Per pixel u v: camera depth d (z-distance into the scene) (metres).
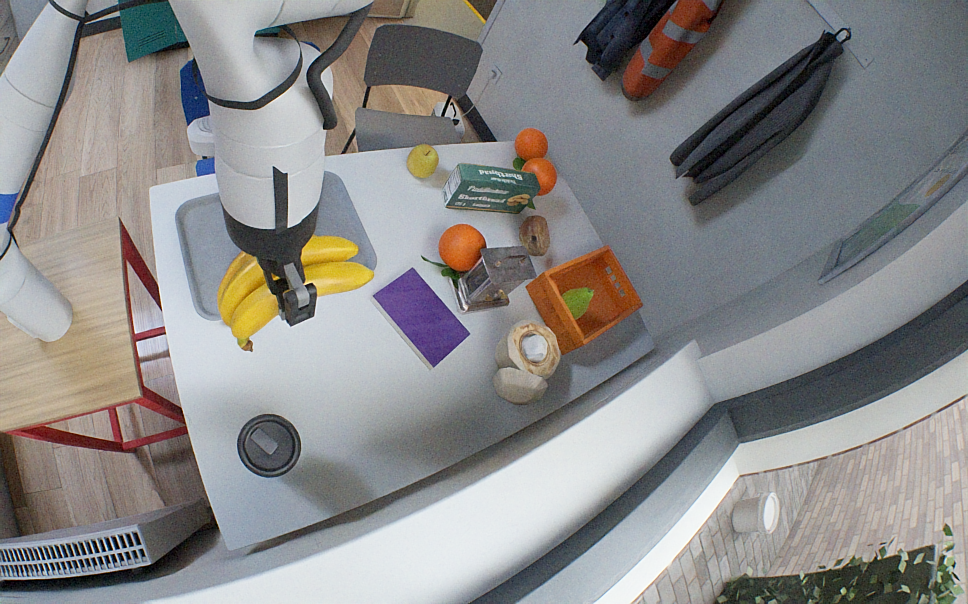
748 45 0.841
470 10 3.054
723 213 1.119
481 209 0.951
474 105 2.192
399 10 2.532
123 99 1.608
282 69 0.171
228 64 0.134
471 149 1.051
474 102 2.185
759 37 0.794
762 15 0.747
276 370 0.657
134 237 1.364
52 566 0.375
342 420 0.655
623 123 1.393
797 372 0.432
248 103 0.158
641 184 1.401
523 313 0.868
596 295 0.952
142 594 0.375
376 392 0.695
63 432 0.632
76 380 0.513
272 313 0.383
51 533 0.589
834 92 0.629
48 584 0.415
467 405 0.736
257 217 0.243
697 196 1.086
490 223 0.952
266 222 0.249
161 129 1.606
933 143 0.322
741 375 0.530
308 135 0.201
